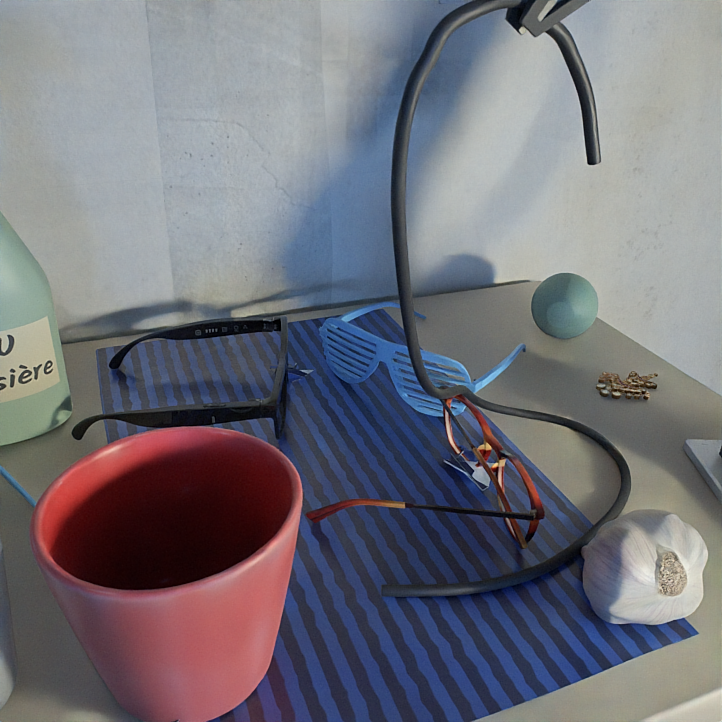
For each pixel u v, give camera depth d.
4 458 0.471
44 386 0.481
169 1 0.540
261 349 0.617
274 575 0.282
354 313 0.612
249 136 0.609
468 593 0.378
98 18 0.529
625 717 0.321
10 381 0.463
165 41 0.552
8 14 0.507
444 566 0.398
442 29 0.255
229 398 0.545
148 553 0.352
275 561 0.278
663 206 0.824
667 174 0.804
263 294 0.682
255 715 0.314
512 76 0.677
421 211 0.706
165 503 0.348
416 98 0.266
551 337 0.660
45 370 0.478
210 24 0.558
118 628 0.259
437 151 0.683
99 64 0.543
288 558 0.292
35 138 0.549
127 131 0.572
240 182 0.624
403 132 0.272
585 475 0.477
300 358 0.605
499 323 0.683
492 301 0.729
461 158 0.696
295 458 0.481
